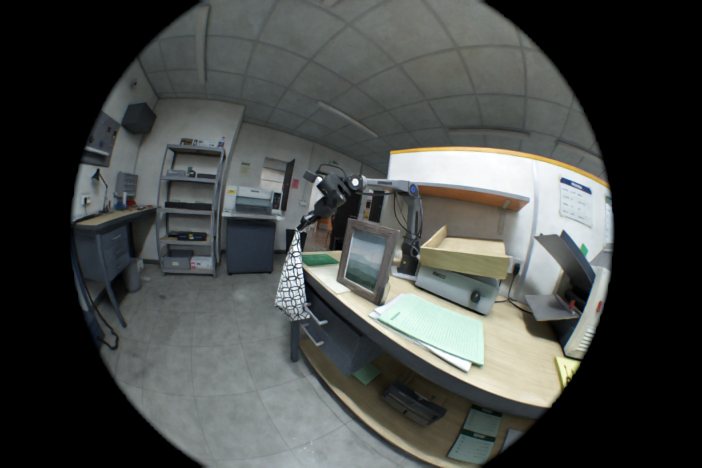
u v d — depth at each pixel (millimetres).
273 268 2442
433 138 1947
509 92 391
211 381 426
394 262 929
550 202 270
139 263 814
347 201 3771
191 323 783
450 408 332
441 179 825
